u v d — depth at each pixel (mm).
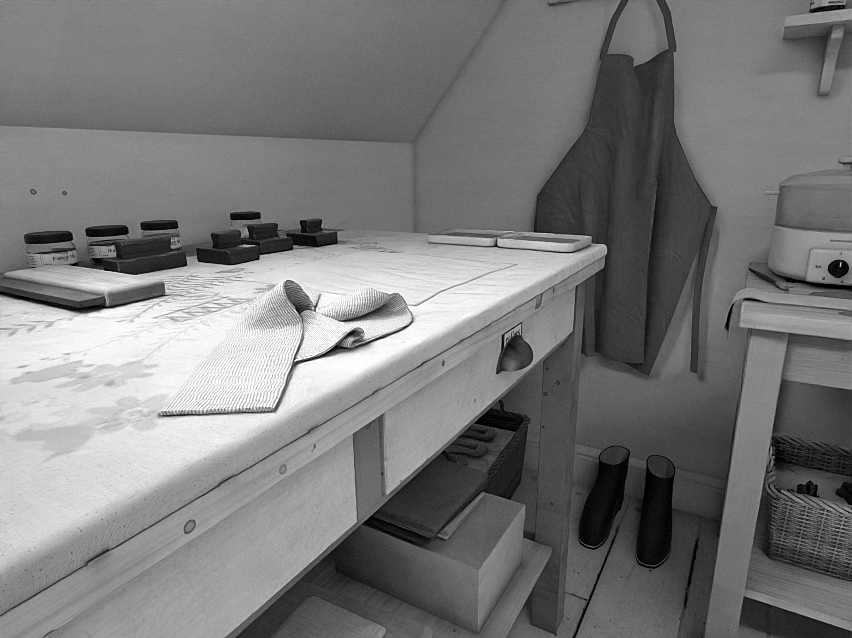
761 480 1046
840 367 950
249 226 1018
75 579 257
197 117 1142
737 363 1545
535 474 1915
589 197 1587
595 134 1543
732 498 1081
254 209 1335
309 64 1254
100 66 916
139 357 473
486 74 1708
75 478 291
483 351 704
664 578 1433
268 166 1355
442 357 547
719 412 1601
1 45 791
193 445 323
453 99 1781
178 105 1086
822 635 1257
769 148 1390
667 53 1407
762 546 1248
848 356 941
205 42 1021
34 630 244
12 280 725
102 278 695
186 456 311
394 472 551
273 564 415
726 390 1577
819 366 965
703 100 1437
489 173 1780
